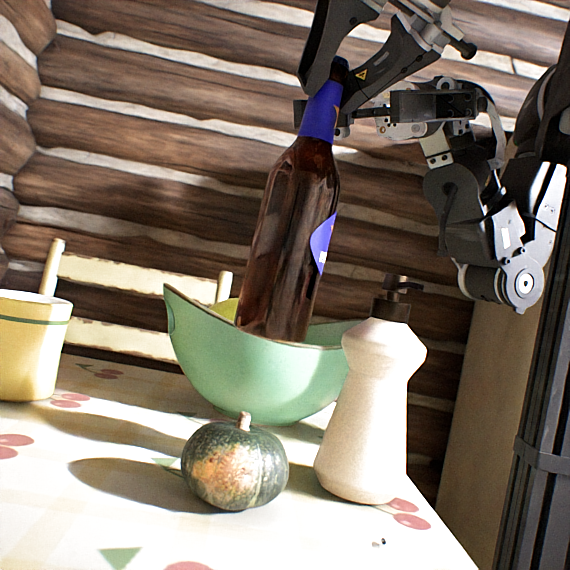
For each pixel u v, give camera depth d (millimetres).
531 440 551
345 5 389
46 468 389
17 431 449
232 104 1667
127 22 1647
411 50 434
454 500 1535
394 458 434
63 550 291
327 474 435
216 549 323
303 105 511
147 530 329
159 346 1172
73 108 1647
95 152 1660
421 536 397
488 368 1485
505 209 636
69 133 1634
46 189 1628
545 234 676
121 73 1641
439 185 640
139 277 1180
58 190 1630
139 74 1645
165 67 1657
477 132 1730
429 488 1717
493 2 1743
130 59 1651
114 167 1665
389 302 446
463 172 616
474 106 492
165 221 1662
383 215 1721
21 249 1634
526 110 709
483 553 1323
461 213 642
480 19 1716
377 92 459
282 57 1681
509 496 578
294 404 585
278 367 563
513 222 642
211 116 1682
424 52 439
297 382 572
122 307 1647
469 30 1718
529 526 529
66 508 337
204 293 1194
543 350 564
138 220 1664
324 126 447
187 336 580
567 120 591
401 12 429
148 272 1184
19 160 1584
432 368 1713
